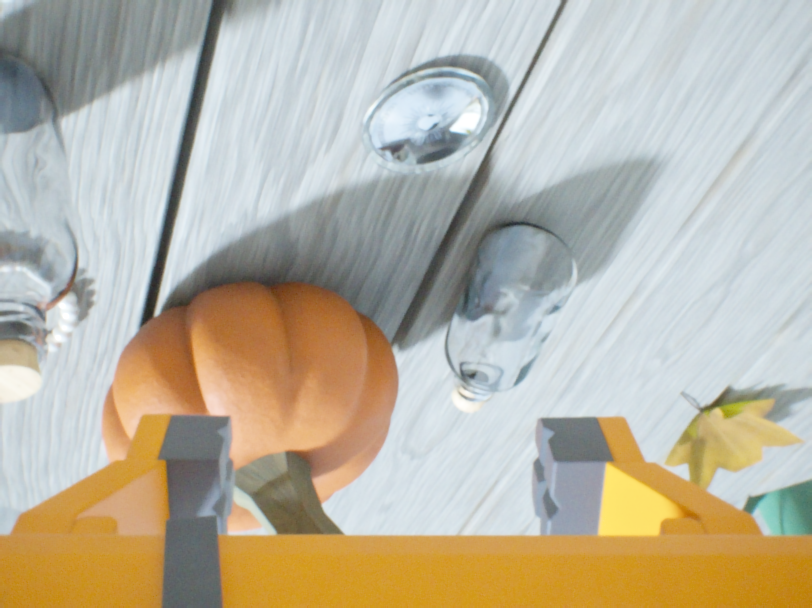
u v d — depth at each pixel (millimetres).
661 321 530
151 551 130
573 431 178
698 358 572
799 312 568
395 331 473
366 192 394
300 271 421
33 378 259
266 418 381
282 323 387
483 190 413
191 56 324
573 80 377
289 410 384
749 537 137
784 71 404
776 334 583
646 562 130
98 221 369
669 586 127
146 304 443
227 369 374
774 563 131
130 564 128
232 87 338
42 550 130
